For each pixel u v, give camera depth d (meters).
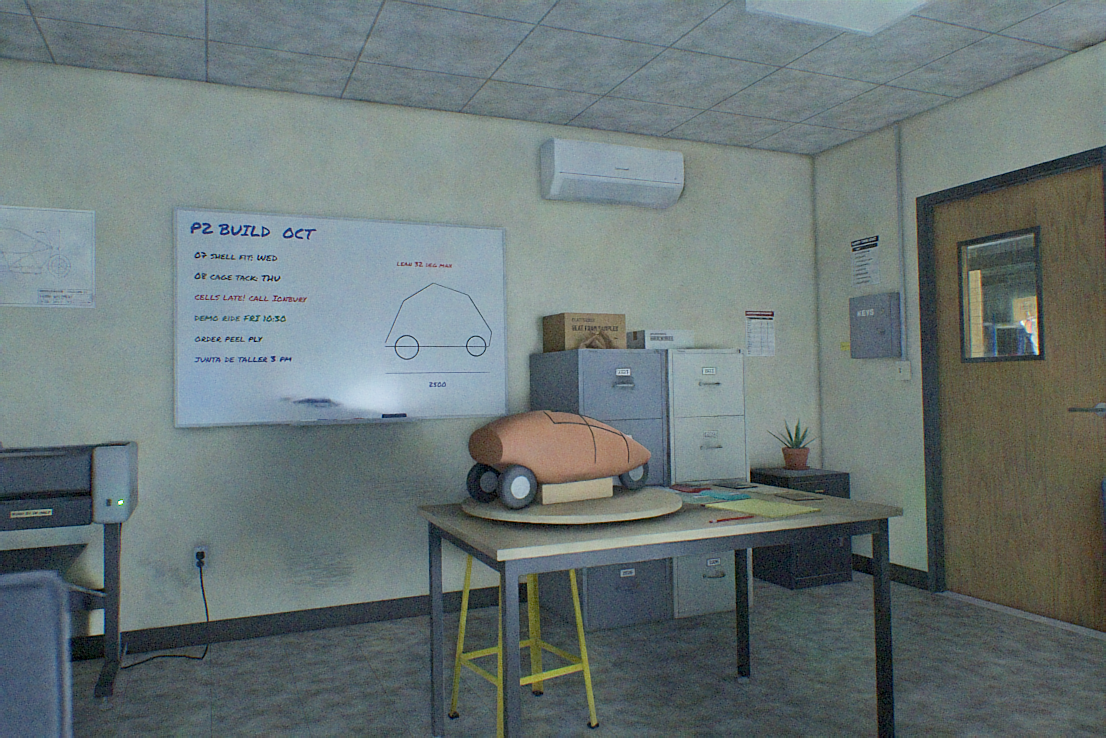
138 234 3.600
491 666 3.290
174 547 3.613
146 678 3.223
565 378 3.887
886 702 2.405
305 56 3.465
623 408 3.835
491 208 4.269
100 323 3.529
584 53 3.491
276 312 3.808
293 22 3.142
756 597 4.266
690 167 4.774
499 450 2.194
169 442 3.620
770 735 2.596
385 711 2.850
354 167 3.991
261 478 3.769
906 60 3.631
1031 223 3.835
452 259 4.160
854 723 2.674
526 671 3.225
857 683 3.027
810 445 5.056
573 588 2.696
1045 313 3.773
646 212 4.644
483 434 2.265
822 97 4.088
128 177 3.592
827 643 3.495
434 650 2.583
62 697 0.777
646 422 3.882
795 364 5.031
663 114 4.302
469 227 4.198
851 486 4.848
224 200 3.747
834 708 2.800
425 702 2.925
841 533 2.364
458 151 4.207
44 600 0.773
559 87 3.884
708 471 4.012
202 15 3.068
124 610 3.526
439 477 4.106
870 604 4.089
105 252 3.546
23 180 3.432
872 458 4.693
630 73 3.725
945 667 3.175
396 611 3.992
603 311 4.511
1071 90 3.596
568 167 4.235
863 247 4.746
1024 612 3.891
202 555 3.566
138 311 3.589
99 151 3.550
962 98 4.117
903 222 4.473
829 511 2.378
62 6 2.973
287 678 3.195
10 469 2.899
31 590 0.769
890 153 4.555
